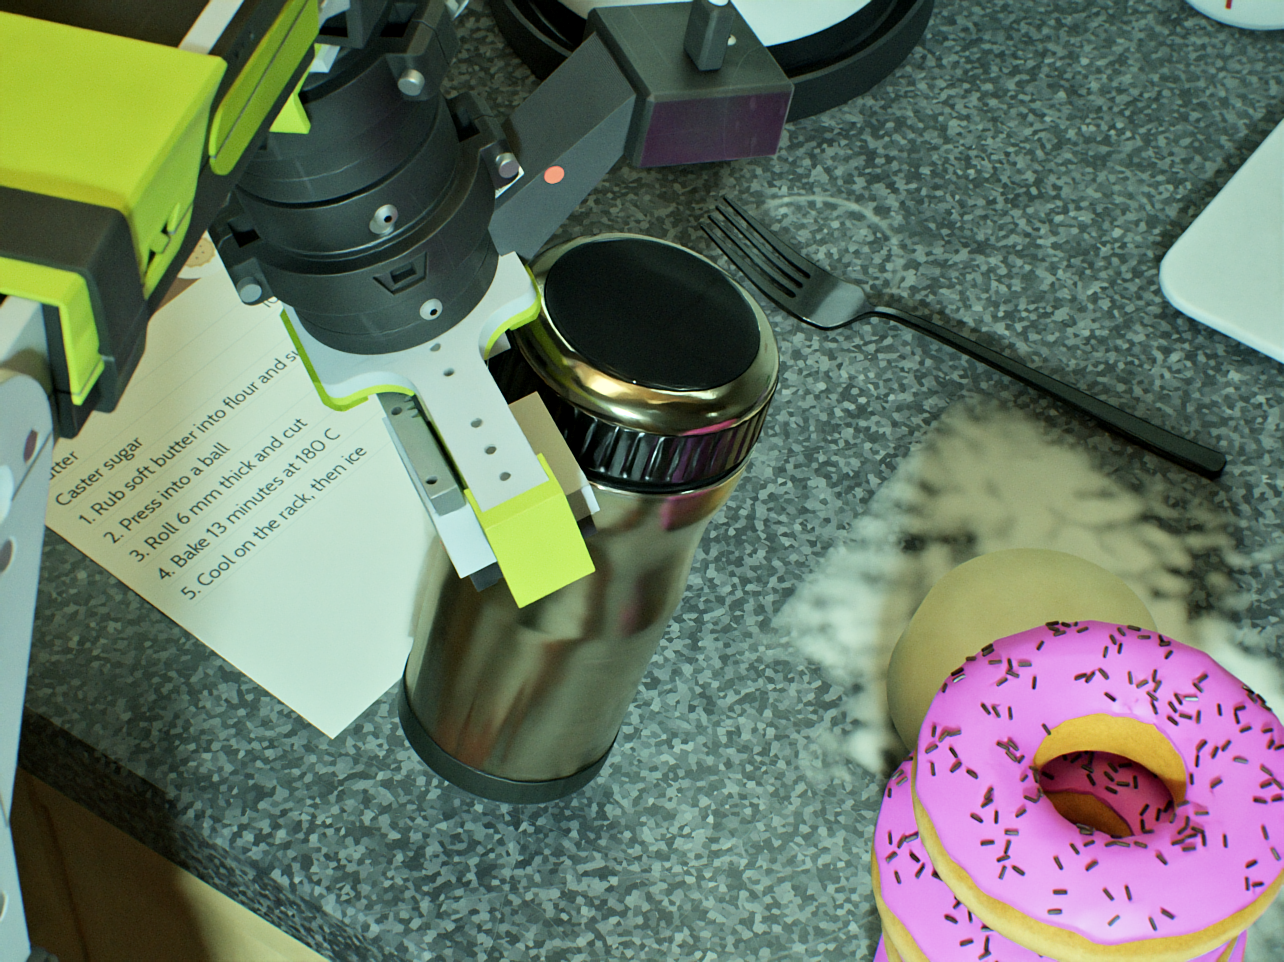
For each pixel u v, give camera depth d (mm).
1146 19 1198
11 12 590
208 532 1030
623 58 762
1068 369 1079
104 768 973
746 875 943
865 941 928
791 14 1132
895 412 1066
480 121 759
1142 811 834
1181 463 1048
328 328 765
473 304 769
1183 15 1199
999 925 785
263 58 597
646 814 958
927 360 1082
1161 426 1061
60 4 592
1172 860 778
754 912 935
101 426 1061
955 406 1068
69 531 1031
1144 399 1070
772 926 932
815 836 953
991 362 1068
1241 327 1067
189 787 965
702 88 757
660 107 753
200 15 588
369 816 958
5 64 572
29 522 534
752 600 1013
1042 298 1101
